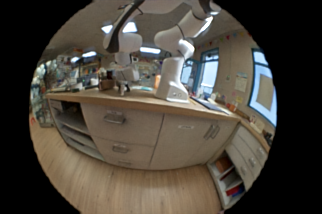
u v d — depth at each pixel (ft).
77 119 1.726
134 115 1.110
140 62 15.486
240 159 0.827
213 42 3.282
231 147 1.456
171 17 2.505
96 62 13.249
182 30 0.575
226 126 1.399
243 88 1.857
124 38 0.544
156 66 16.104
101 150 1.593
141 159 1.740
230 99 3.038
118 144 1.429
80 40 3.492
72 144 1.909
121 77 1.251
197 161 2.190
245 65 1.235
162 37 0.739
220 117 1.159
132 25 3.878
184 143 1.487
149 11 0.257
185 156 1.808
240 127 1.274
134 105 0.982
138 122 1.170
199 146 1.630
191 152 1.731
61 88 0.897
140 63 15.603
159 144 1.442
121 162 1.876
